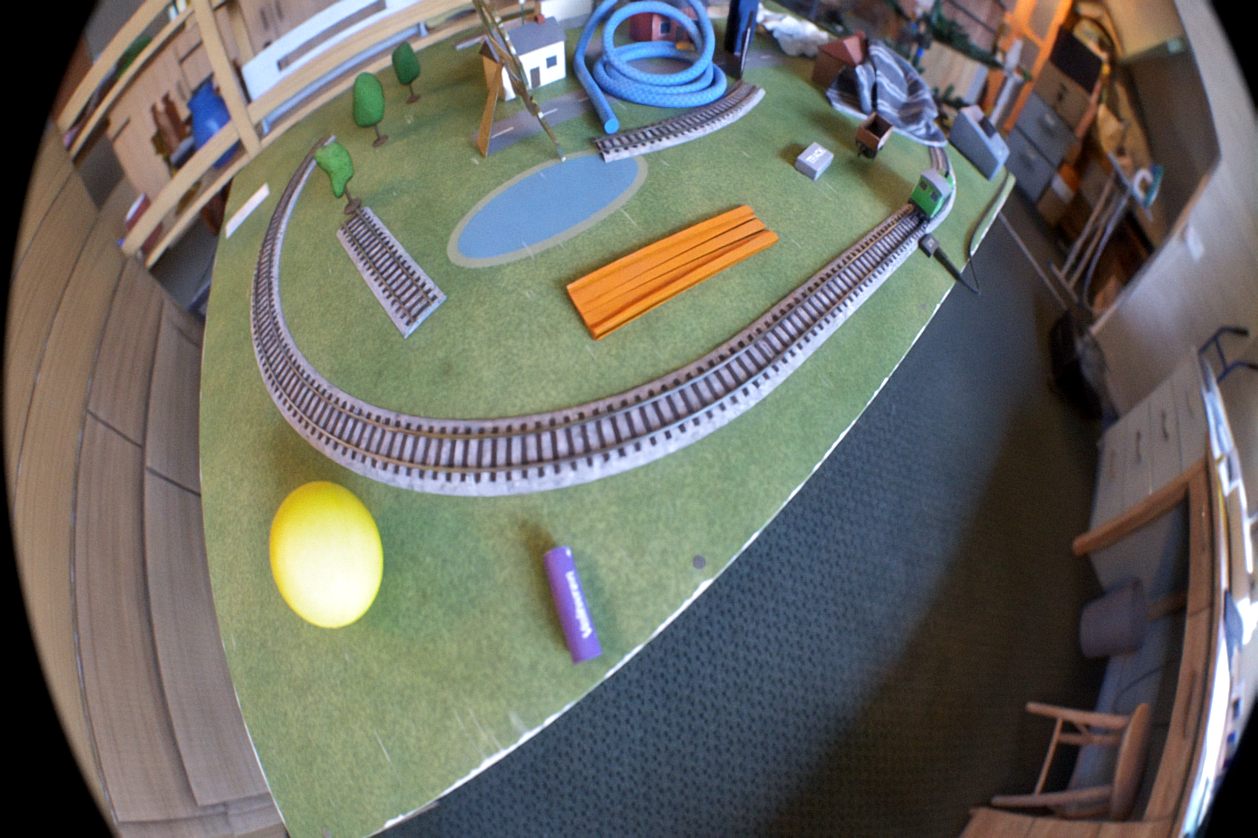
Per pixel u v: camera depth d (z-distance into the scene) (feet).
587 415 0.761
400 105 1.304
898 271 1.045
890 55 1.453
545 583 0.641
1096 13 3.558
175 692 0.494
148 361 0.928
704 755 2.360
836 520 3.165
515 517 0.683
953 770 2.183
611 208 1.028
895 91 1.506
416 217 0.987
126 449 0.659
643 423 0.764
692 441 0.766
